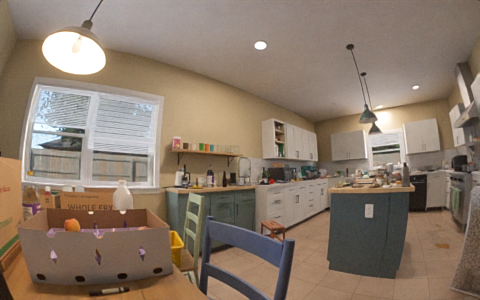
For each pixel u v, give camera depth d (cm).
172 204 201.6
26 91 95.8
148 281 40.7
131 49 188.5
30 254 18.6
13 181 27.4
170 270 48.1
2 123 70.6
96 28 131.0
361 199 141.2
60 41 41.5
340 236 151.5
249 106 350.1
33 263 18.4
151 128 218.9
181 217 189.0
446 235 116.5
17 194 29.7
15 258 17.5
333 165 498.9
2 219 16.5
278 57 232.3
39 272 18.9
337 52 203.4
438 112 255.4
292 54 222.6
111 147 180.1
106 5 105.5
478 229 33.2
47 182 121.4
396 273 104.2
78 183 151.6
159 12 137.8
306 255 197.4
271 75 284.6
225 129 303.3
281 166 346.2
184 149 225.5
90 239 33.6
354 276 127.0
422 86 226.8
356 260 133.1
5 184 21.6
